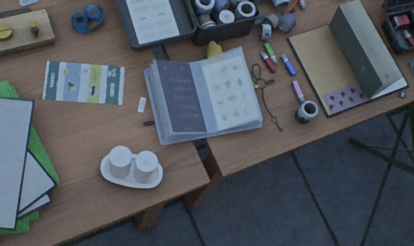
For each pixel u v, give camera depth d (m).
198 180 1.169
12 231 1.062
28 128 1.067
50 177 1.058
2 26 1.175
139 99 1.213
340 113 1.287
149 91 1.222
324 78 1.309
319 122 1.271
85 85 1.202
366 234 1.887
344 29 1.282
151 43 1.179
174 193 1.150
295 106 1.275
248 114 1.206
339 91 1.302
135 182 1.136
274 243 1.905
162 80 1.181
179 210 1.888
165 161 1.172
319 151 2.063
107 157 1.133
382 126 2.150
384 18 1.414
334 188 2.019
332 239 1.952
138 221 1.753
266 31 1.293
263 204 1.949
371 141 2.117
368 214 2.006
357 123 1.292
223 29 1.241
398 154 2.117
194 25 1.206
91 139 1.161
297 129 1.254
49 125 1.155
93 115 1.181
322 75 1.311
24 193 1.035
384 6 1.359
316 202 1.992
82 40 1.240
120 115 1.191
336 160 2.062
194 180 1.168
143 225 1.742
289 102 1.276
